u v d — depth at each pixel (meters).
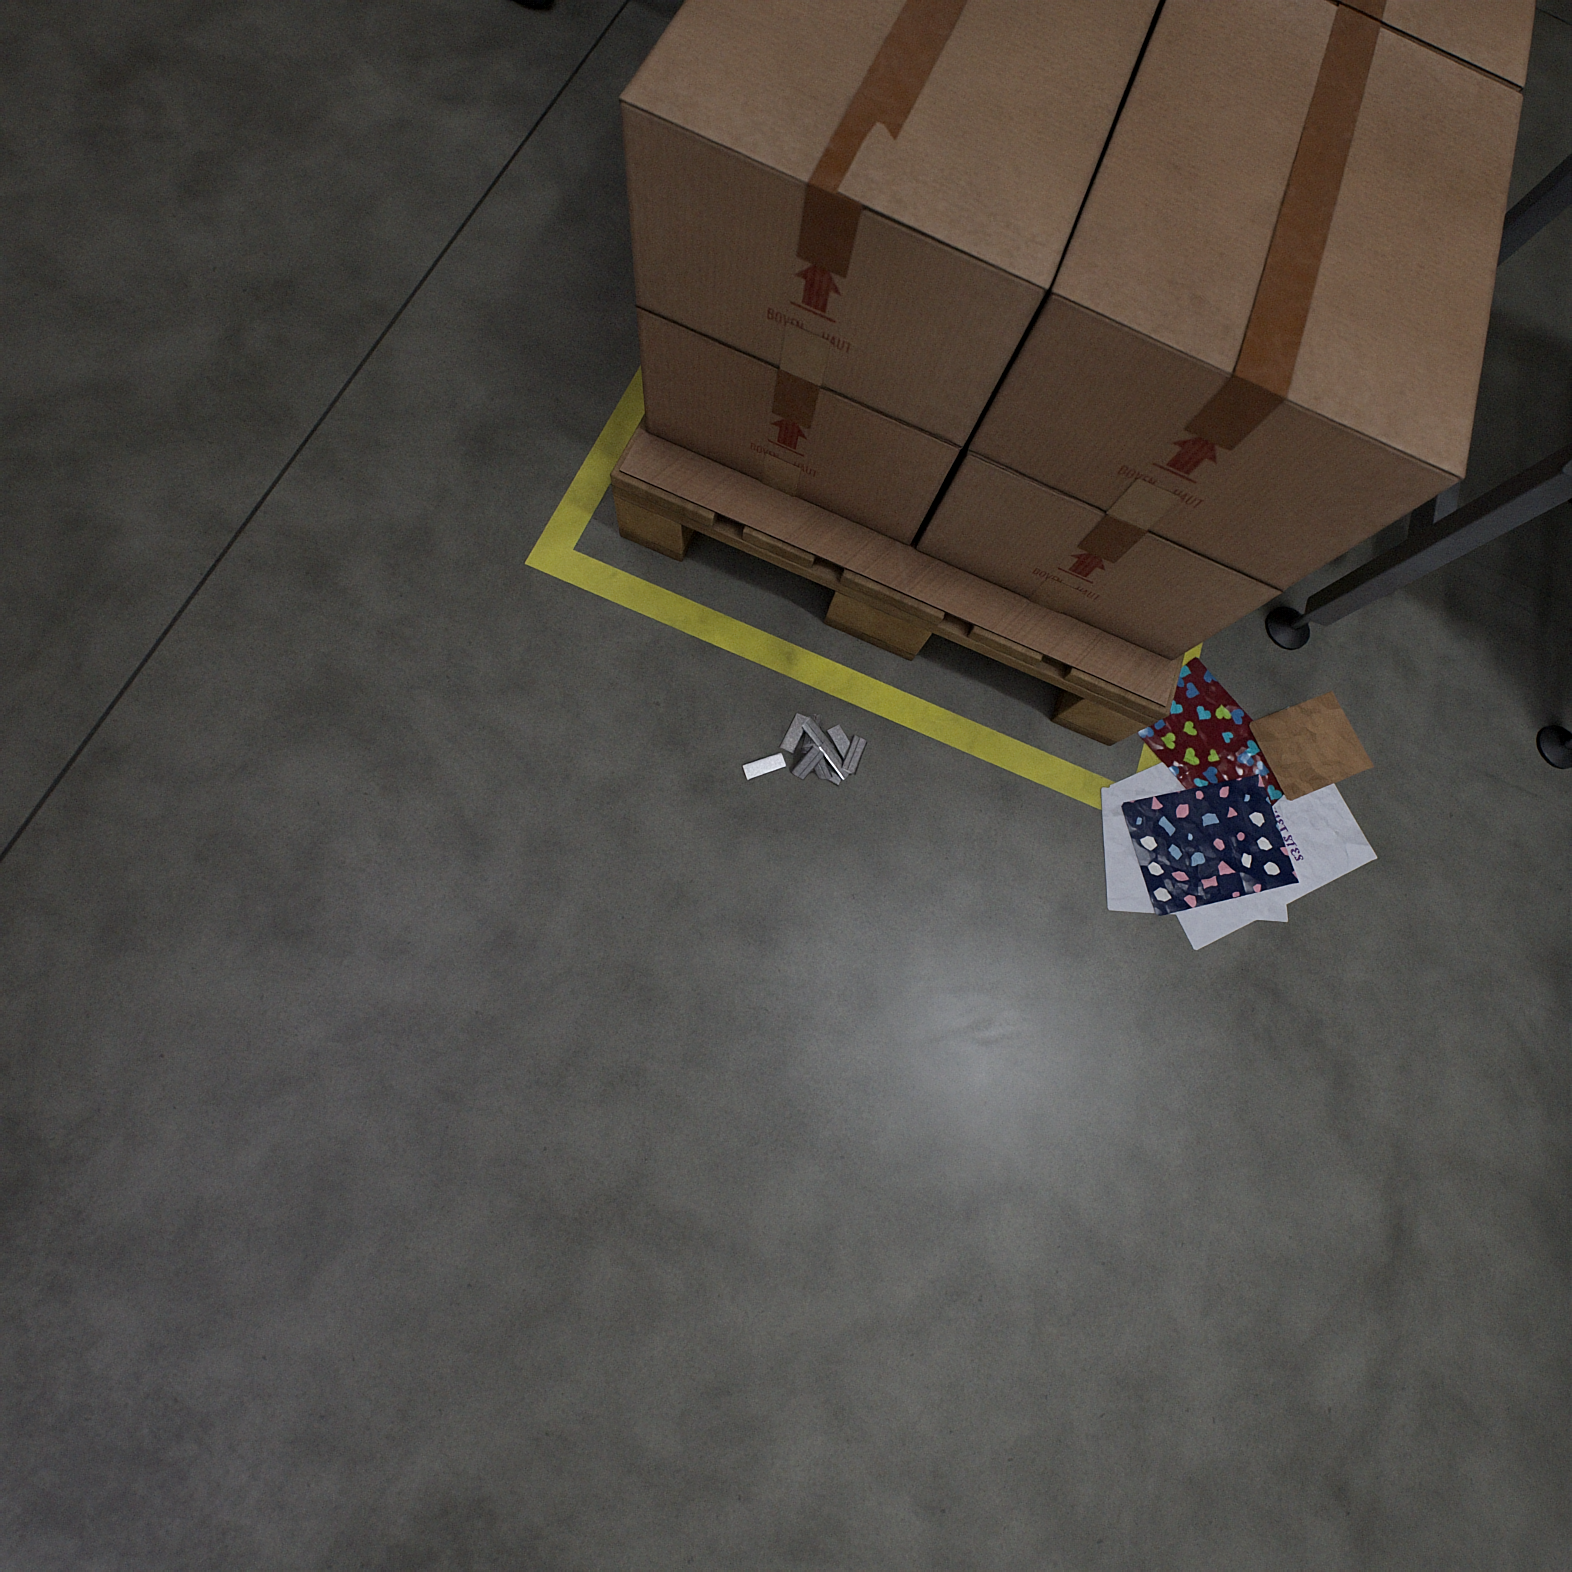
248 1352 0.787
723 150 0.597
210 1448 0.763
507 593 1.038
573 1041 0.906
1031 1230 0.924
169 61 1.184
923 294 0.645
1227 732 1.139
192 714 0.940
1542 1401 0.956
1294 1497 0.889
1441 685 1.219
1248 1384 0.913
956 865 1.029
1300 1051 1.029
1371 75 0.730
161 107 1.160
